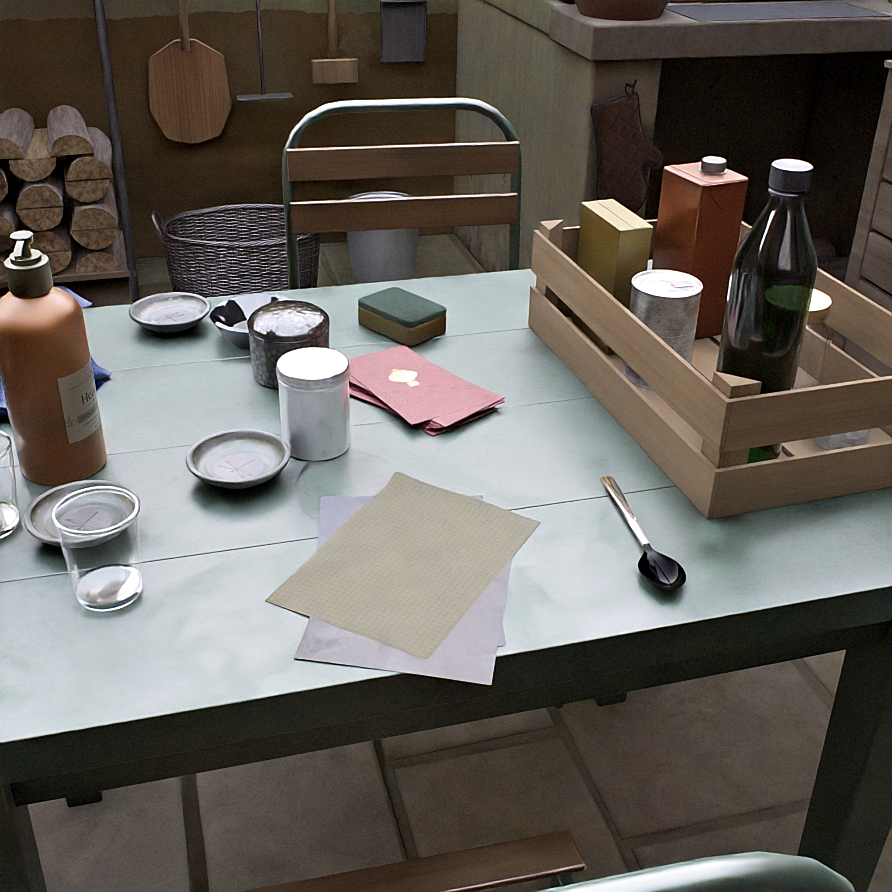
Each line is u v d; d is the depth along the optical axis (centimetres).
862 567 93.1
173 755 87.3
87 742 76.1
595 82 253.9
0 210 306.2
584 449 109.2
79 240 311.9
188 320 128.5
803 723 181.0
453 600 88.0
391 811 164.1
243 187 355.1
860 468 101.6
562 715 182.0
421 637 84.0
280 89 343.1
